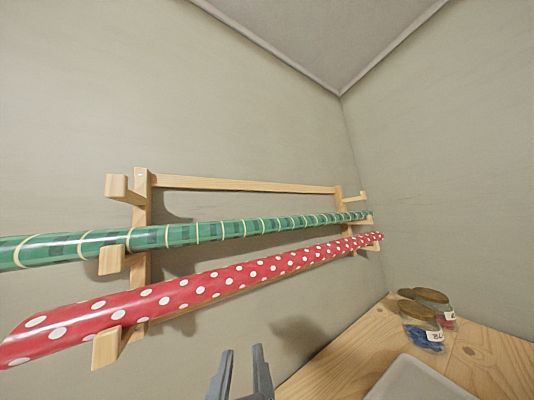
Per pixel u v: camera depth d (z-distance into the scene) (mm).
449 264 453
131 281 201
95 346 128
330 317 410
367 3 446
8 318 165
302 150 510
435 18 459
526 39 336
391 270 591
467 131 414
